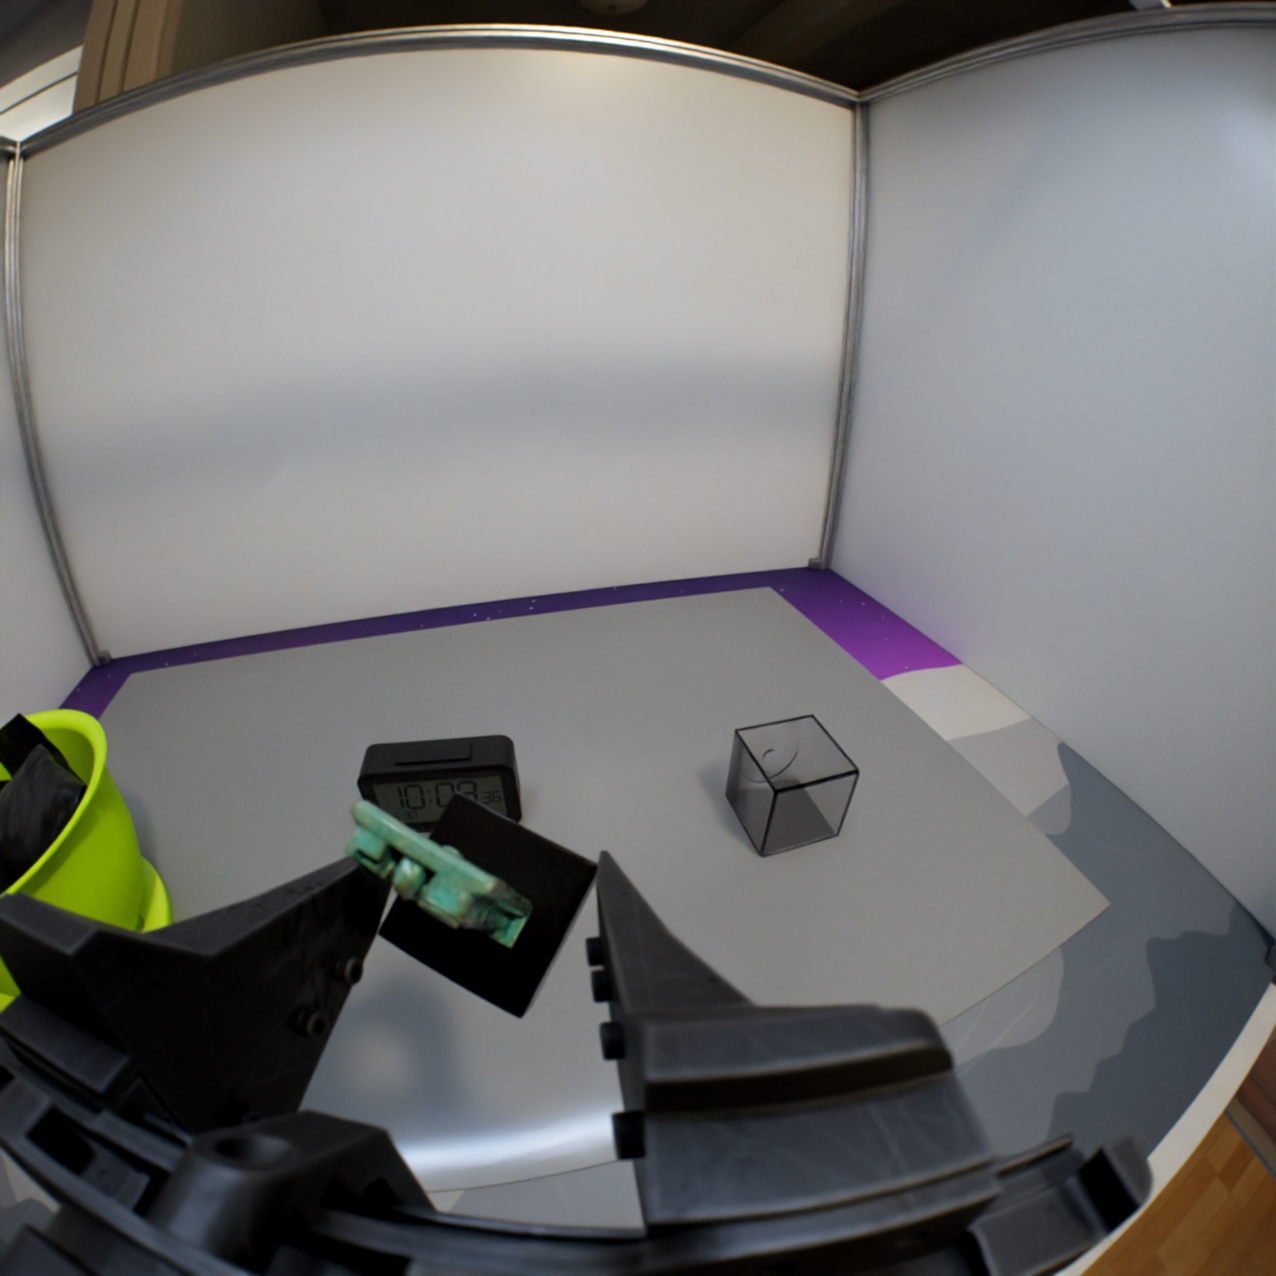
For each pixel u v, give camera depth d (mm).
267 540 691
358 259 559
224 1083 55
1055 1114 217
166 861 376
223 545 670
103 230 393
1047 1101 226
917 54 1201
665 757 545
